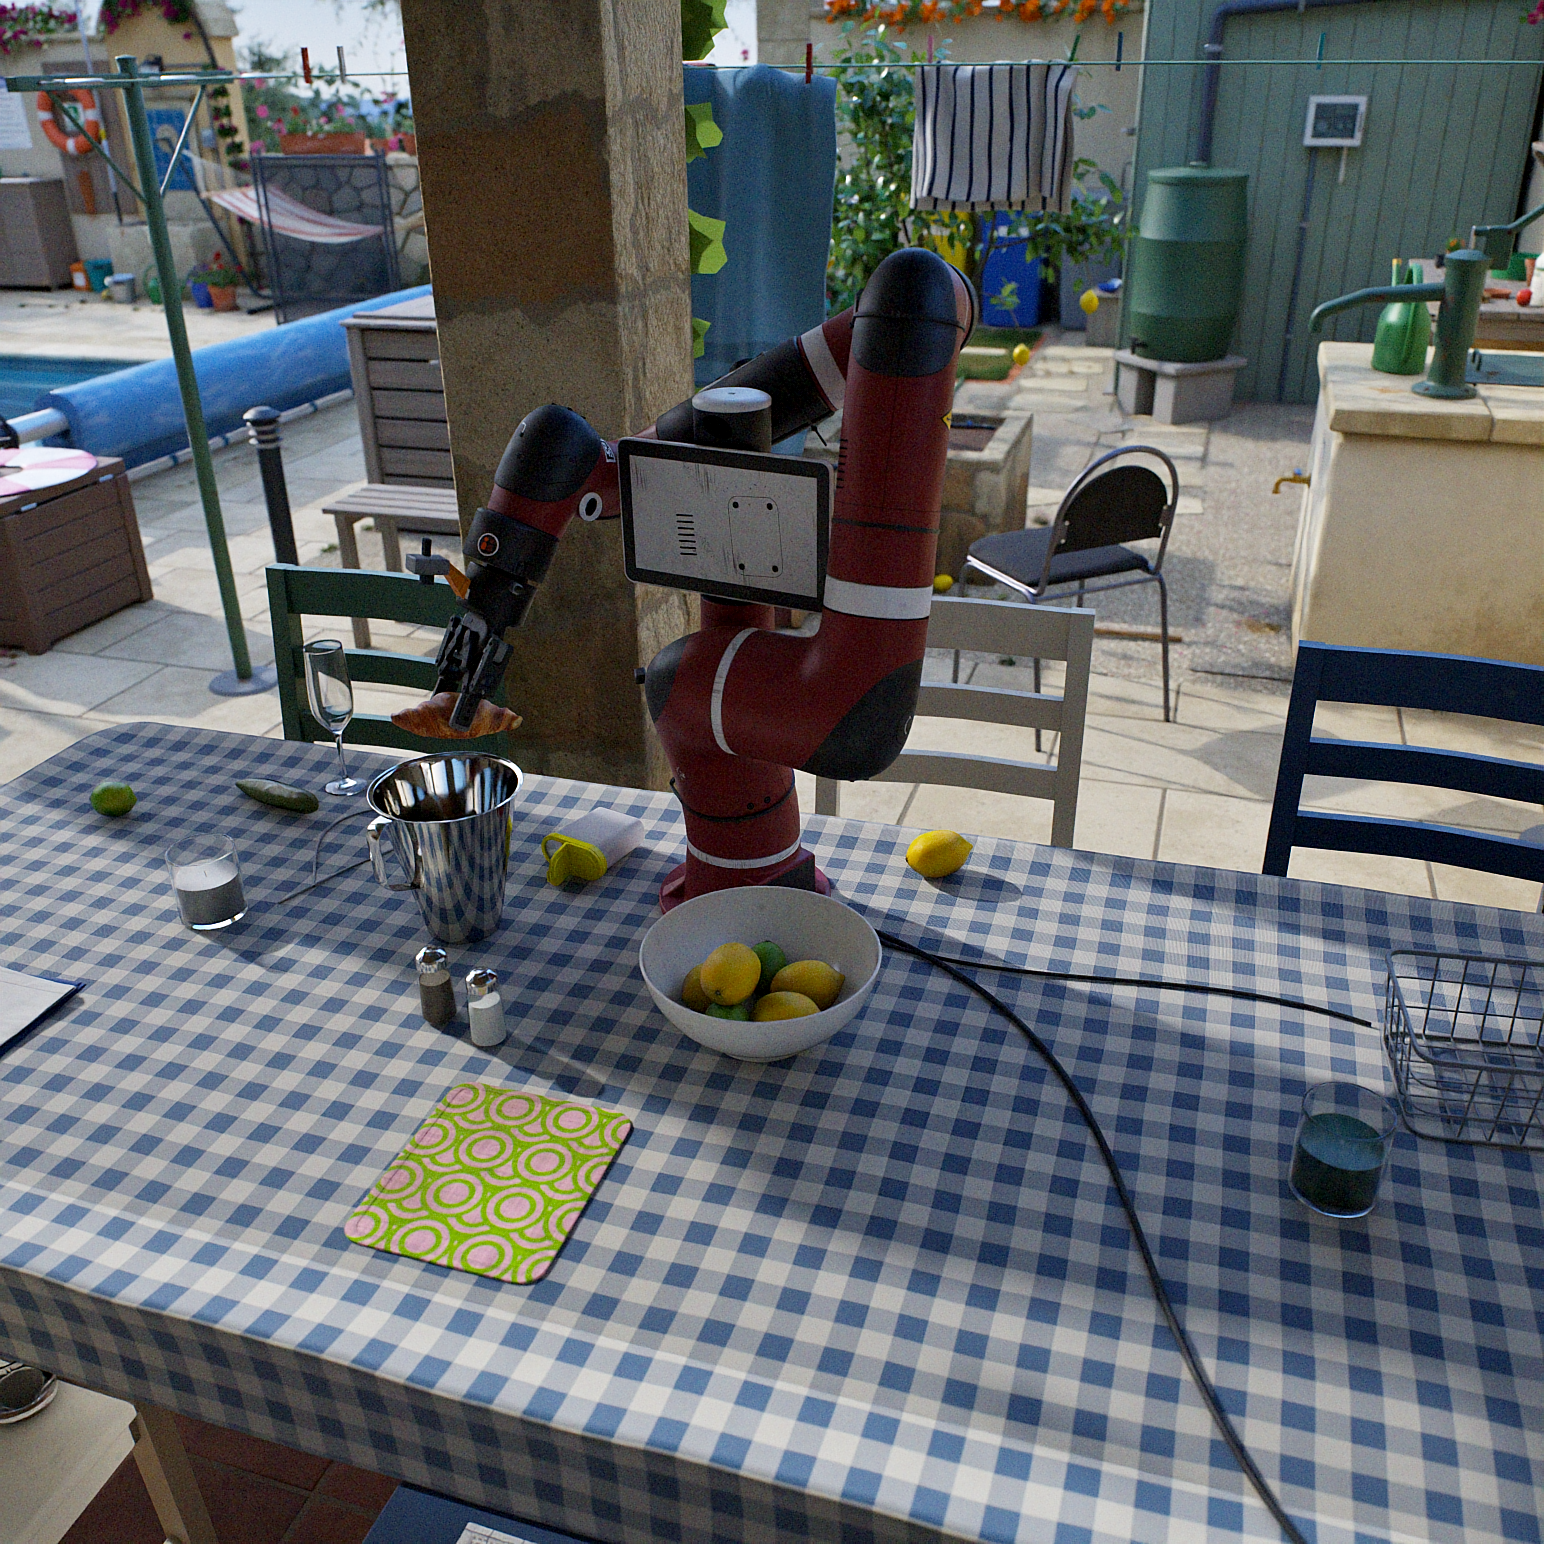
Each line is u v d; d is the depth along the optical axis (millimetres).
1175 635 4445
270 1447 1893
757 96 2744
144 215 11825
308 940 1649
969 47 9387
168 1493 1511
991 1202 1258
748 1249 1212
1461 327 3719
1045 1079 1408
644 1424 1048
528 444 1426
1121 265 9200
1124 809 3473
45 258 11850
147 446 6475
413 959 1612
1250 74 6832
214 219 10827
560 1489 1091
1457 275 3673
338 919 1689
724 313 2931
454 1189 1277
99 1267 1193
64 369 9430
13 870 1801
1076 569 3735
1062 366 8401
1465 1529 967
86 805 1959
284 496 4916
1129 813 3455
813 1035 1363
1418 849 1958
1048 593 4877
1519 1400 1060
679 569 1531
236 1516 1801
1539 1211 1235
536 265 1993
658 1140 1336
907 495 1324
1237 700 4046
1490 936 1619
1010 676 4226
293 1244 1222
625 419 2061
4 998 1538
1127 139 9347
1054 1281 1175
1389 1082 1395
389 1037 1483
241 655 4202
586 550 2172
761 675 1412
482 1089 1401
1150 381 7214
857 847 1824
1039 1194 1265
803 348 1485
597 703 2291
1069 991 1540
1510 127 6602
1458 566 3824
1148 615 4674
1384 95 6700
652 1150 1324
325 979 1578
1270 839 2003
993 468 4751
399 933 1660
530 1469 1093
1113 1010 1508
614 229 1941
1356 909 1672
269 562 5301
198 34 10947
